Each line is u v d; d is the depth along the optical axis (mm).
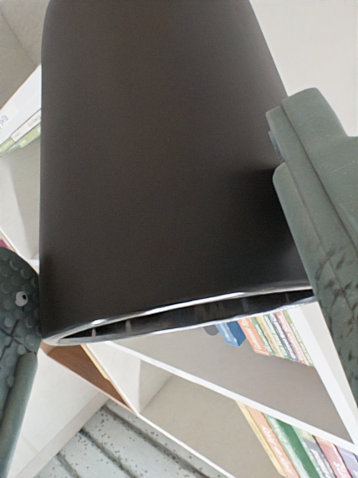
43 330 105
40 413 2714
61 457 2776
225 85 100
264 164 93
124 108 97
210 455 903
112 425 2707
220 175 89
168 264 83
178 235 84
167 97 96
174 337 789
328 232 50
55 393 2774
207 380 636
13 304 105
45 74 123
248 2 128
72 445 2754
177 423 1035
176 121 94
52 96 115
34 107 558
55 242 100
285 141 68
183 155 90
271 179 92
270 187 91
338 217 51
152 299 82
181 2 108
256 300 159
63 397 2806
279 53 334
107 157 95
